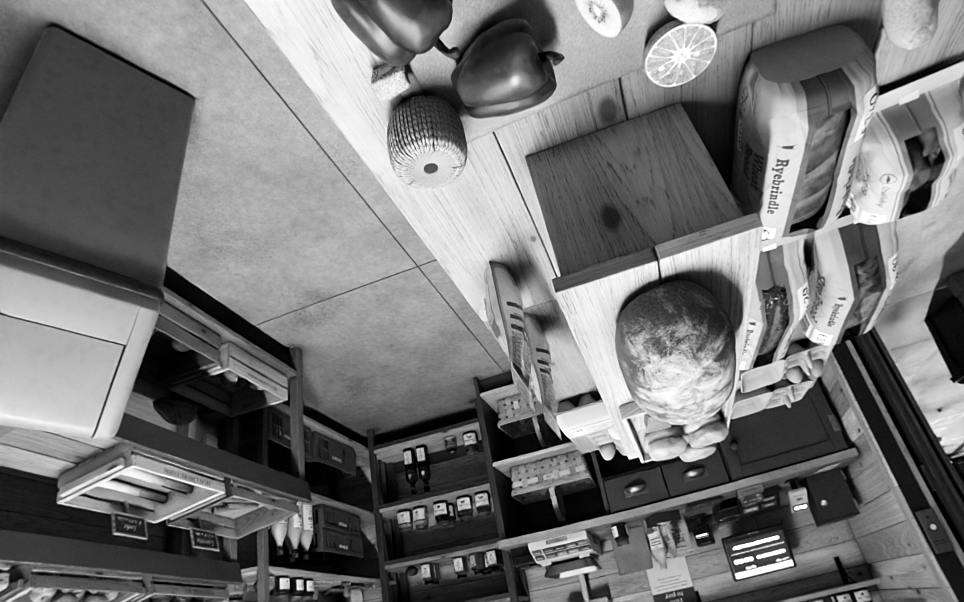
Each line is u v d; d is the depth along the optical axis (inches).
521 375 29.64
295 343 97.27
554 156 24.37
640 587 111.37
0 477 68.09
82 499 61.38
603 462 116.44
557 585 117.10
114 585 63.30
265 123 58.18
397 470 140.53
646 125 23.43
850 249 32.75
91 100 44.20
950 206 91.94
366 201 70.91
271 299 85.26
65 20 45.01
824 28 20.89
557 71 21.27
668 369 20.87
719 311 20.75
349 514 121.35
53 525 72.67
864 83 19.58
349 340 99.25
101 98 45.05
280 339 95.40
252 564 107.93
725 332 20.79
